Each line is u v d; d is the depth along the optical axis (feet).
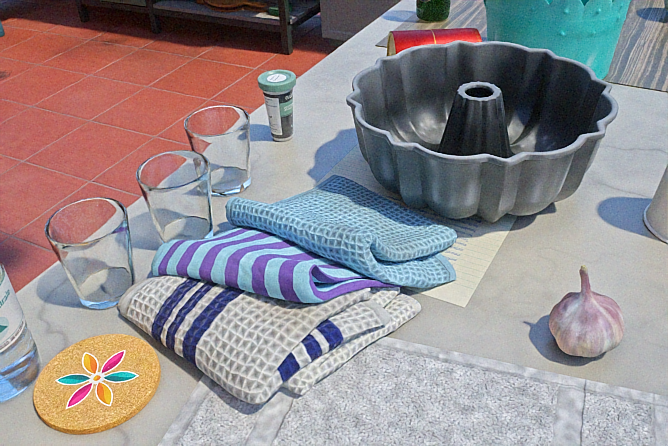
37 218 6.767
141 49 10.399
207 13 10.209
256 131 2.728
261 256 1.692
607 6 2.676
